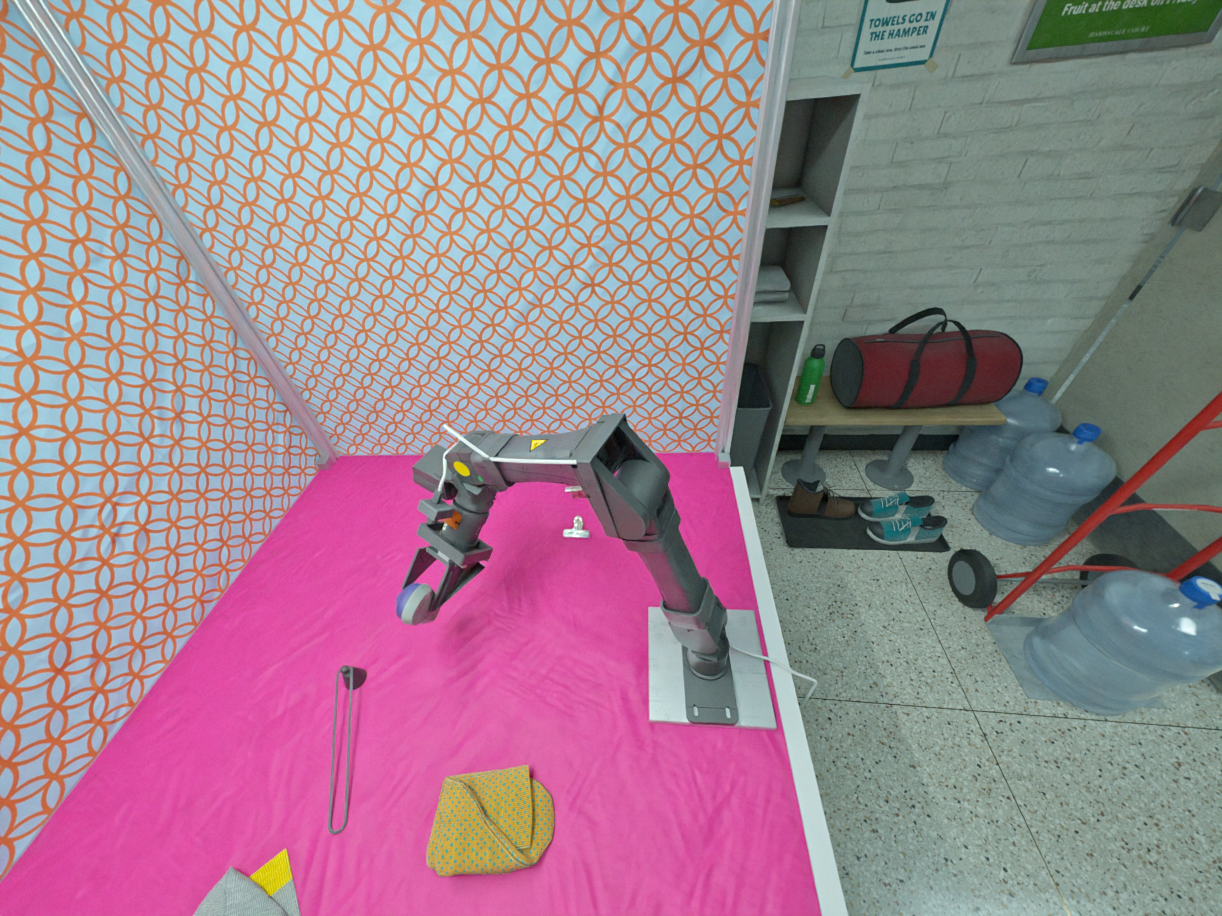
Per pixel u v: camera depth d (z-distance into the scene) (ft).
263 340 3.222
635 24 1.963
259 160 2.451
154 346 2.595
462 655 2.548
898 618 5.100
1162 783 3.841
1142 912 3.312
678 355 3.054
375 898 1.821
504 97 2.175
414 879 1.854
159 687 2.562
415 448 3.882
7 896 1.927
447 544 2.152
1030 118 4.255
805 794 1.957
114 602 2.391
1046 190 4.620
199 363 2.855
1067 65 3.995
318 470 3.880
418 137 2.317
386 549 3.172
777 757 2.058
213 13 2.053
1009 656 4.680
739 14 1.915
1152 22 3.740
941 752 4.137
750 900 1.724
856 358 5.287
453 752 2.188
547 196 2.455
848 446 7.148
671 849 1.854
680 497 3.297
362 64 2.134
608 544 3.037
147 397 2.557
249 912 1.780
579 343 3.054
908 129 4.409
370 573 3.029
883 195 4.801
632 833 1.903
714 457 3.583
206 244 2.798
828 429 6.987
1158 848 3.552
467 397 3.452
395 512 3.436
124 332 2.447
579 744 2.167
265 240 2.750
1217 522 4.313
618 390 3.292
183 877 1.923
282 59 2.146
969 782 3.958
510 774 2.022
